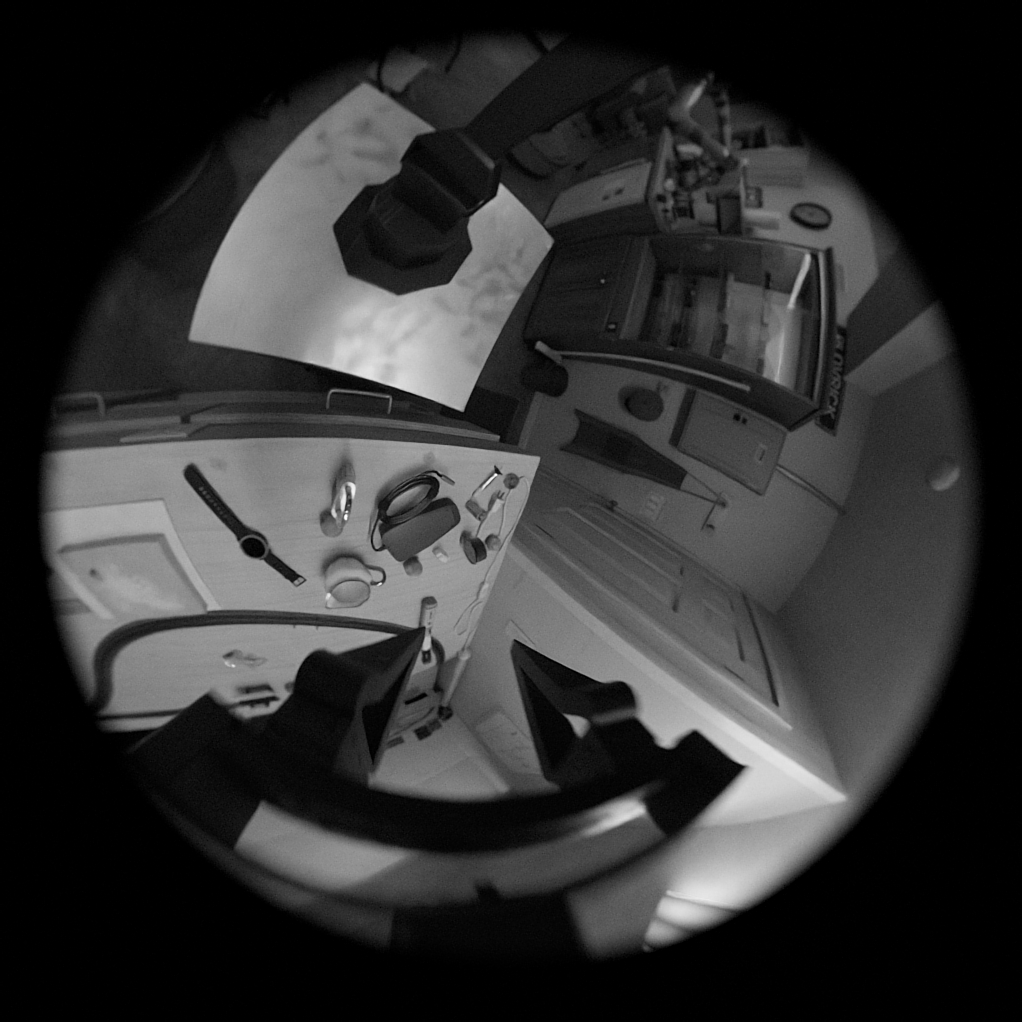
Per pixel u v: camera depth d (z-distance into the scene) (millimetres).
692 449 878
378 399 907
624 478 1265
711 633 410
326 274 116
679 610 488
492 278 257
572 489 1367
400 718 917
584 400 1417
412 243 119
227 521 123
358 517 279
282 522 192
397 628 447
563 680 66
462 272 225
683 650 331
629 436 1103
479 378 1339
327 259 102
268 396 506
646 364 955
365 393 326
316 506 225
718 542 848
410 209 84
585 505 1156
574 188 495
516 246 232
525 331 1335
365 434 259
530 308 1237
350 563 262
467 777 1039
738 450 692
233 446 112
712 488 873
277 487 174
